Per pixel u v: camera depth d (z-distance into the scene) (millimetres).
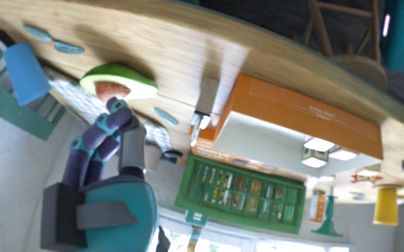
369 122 196
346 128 190
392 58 223
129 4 167
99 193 94
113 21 179
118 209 88
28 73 250
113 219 82
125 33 193
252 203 571
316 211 589
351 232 893
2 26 224
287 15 805
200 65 212
